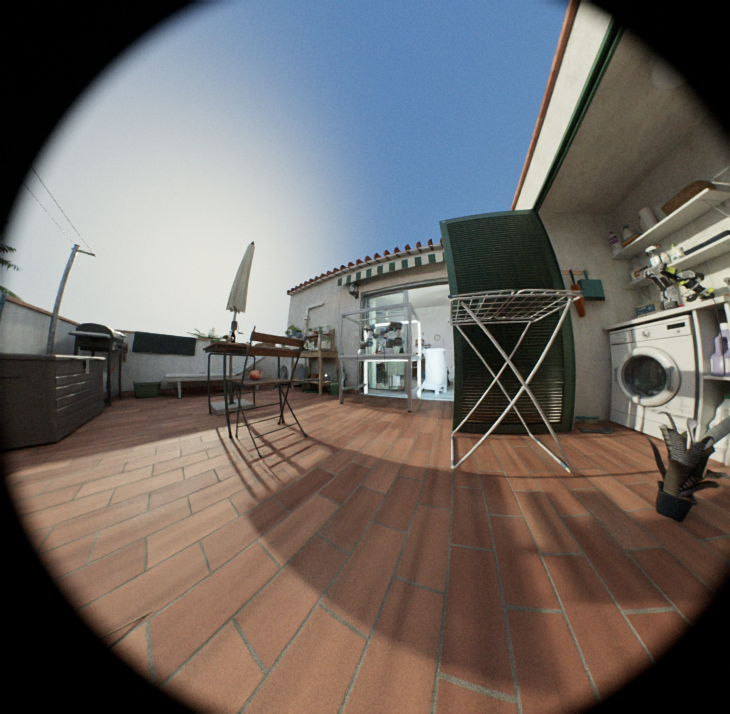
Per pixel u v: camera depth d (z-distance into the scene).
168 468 0.326
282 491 0.462
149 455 0.325
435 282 2.466
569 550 0.153
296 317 3.783
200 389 1.820
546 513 0.288
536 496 0.371
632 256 0.540
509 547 0.229
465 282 1.136
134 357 0.906
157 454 0.358
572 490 0.326
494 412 1.084
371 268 2.606
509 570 0.171
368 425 1.318
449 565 0.223
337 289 3.216
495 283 1.038
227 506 0.306
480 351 1.072
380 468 0.708
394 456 0.825
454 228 1.171
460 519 0.368
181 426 0.688
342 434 1.108
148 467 0.269
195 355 1.774
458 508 0.418
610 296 0.724
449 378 3.457
